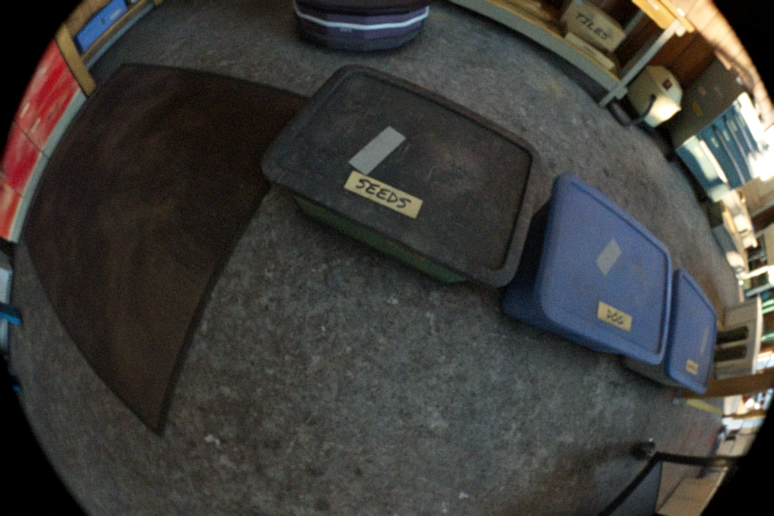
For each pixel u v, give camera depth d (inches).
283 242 30.89
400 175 22.95
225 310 27.92
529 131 41.17
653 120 45.65
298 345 28.31
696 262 43.43
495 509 25.42
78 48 19.49
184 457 21.86
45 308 20.19
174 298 26.88
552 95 45.63
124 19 34.17
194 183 30.73
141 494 17.25
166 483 19.66
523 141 25.86
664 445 30.10
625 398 31.77
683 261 41.98
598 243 24.60
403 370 29.22
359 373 28.50
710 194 45.23
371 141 23.42
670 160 49.20
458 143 24.75
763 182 29.06
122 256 26.55
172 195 29.84
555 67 49.55
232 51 37.94
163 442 21.72
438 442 27.48
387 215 21.86
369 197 21.95
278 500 22.71
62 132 27.56
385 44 39.18
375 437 26.81
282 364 27.50
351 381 28.15
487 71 43.99
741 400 28.57
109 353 22.83
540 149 40.47
